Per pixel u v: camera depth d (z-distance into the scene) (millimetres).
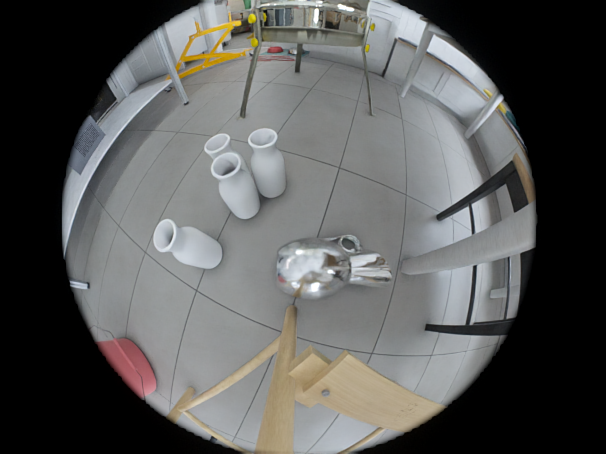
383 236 536
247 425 263
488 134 694
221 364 368
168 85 647
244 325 425
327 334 424
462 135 872
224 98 818
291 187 589
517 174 161
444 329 321
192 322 411
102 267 423
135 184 589
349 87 901
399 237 536
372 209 570
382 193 596
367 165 640
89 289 357
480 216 590
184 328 401
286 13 266
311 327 432
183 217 537
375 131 727
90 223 494
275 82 889
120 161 657
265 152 380
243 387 340
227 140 360
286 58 1114
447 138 803
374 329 427
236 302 449
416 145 721
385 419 101
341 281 360
